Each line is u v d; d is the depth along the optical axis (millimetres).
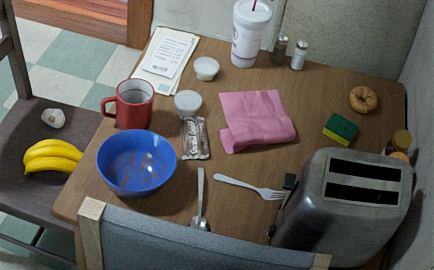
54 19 2710
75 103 2212
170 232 711
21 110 1563
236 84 1209
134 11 2386
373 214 646
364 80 1182
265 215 891
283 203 847
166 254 725
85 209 753
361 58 1317
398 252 698
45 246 1626
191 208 925
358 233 663
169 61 1276
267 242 836
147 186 971
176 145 1063
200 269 716
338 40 1326
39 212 1253
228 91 1191
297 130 1070
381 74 1307
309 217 698
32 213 1250
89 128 1497
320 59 1384
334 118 1056
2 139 1465
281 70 1241
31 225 1701
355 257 696
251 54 1225
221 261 679
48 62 2438
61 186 1323
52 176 1352
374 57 1294
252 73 1238
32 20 2713
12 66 1537
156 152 1009
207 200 938
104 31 2617
